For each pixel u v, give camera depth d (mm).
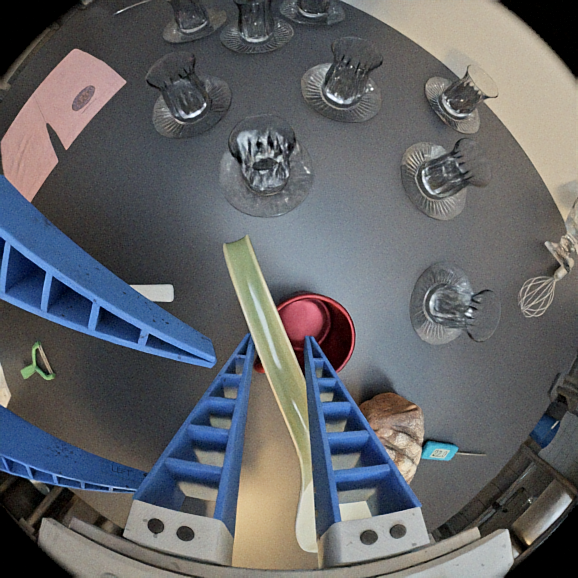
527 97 199
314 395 95
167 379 324
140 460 341
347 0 249
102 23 230
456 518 1331
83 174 284
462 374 342
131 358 319
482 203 312
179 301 313
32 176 272
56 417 328
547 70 120
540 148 260
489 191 310
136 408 328
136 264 305
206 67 274
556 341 353
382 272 318
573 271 336
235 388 104
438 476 371
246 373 105
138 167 289
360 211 309
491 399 354
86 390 323
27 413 326
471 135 299
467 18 151
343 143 297
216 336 319
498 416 361
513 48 139
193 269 309
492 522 1006
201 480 61
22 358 312
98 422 330
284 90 285
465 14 145
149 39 255
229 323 318
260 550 383
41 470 56
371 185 305
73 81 251
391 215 310
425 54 277
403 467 242
